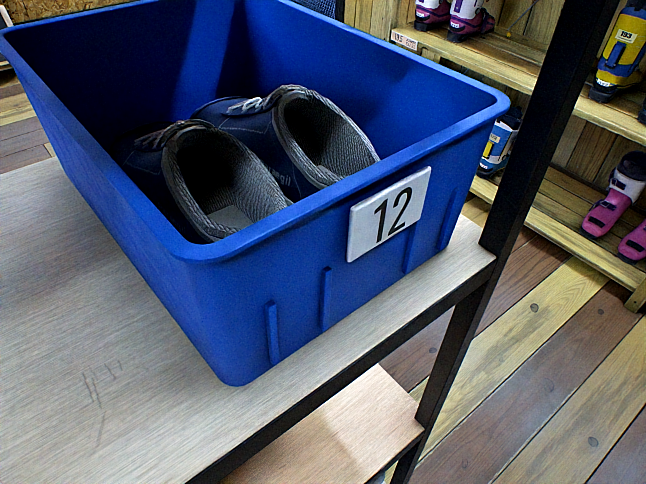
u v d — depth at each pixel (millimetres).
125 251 402
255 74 577
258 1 511
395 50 395
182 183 338
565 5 293
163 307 378
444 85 371
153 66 509
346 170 443
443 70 368
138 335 358
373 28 2330
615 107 1323
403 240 356
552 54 313
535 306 1440
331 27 441
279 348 324
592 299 1467
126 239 359
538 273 1542
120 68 487
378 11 2256
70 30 439
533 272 1545
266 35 526
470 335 531
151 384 328
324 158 467
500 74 1460
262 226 229
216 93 579
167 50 510
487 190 1732
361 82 441
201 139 374
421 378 1250
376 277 364
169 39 505
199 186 406
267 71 554
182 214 350
